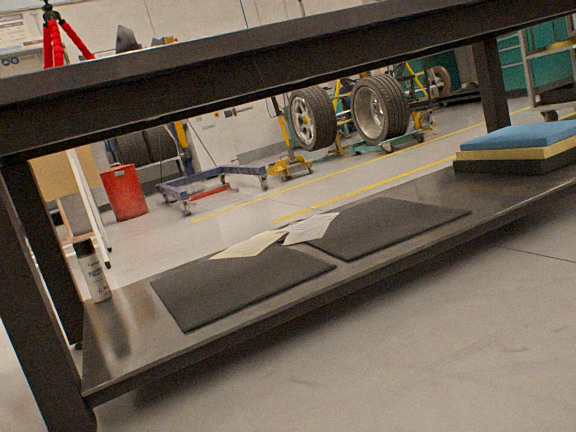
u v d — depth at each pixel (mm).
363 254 1369
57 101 960
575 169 1645
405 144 4413
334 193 3083
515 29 2075
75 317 1608
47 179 3077
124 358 1121
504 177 1791
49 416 991
